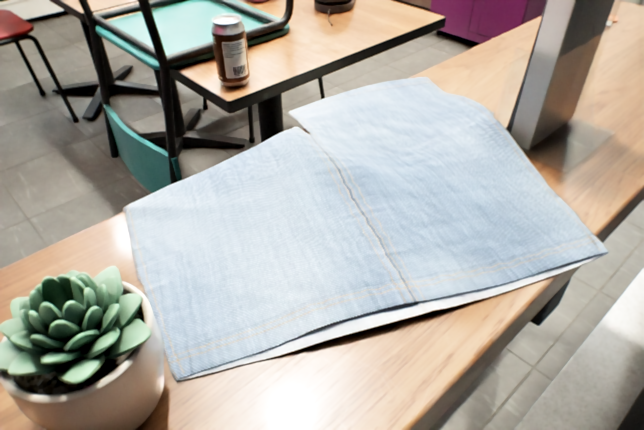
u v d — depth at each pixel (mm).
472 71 684
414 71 2790
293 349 338
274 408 310
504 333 356
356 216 426
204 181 482
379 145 535
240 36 944
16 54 3026
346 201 439
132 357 263
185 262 401
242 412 308
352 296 362
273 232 413
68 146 2220
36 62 2931
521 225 434
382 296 363
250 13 1266
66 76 2780
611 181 487
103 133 2305
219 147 2204
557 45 454
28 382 269
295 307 356
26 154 2172
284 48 1162
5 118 2419
